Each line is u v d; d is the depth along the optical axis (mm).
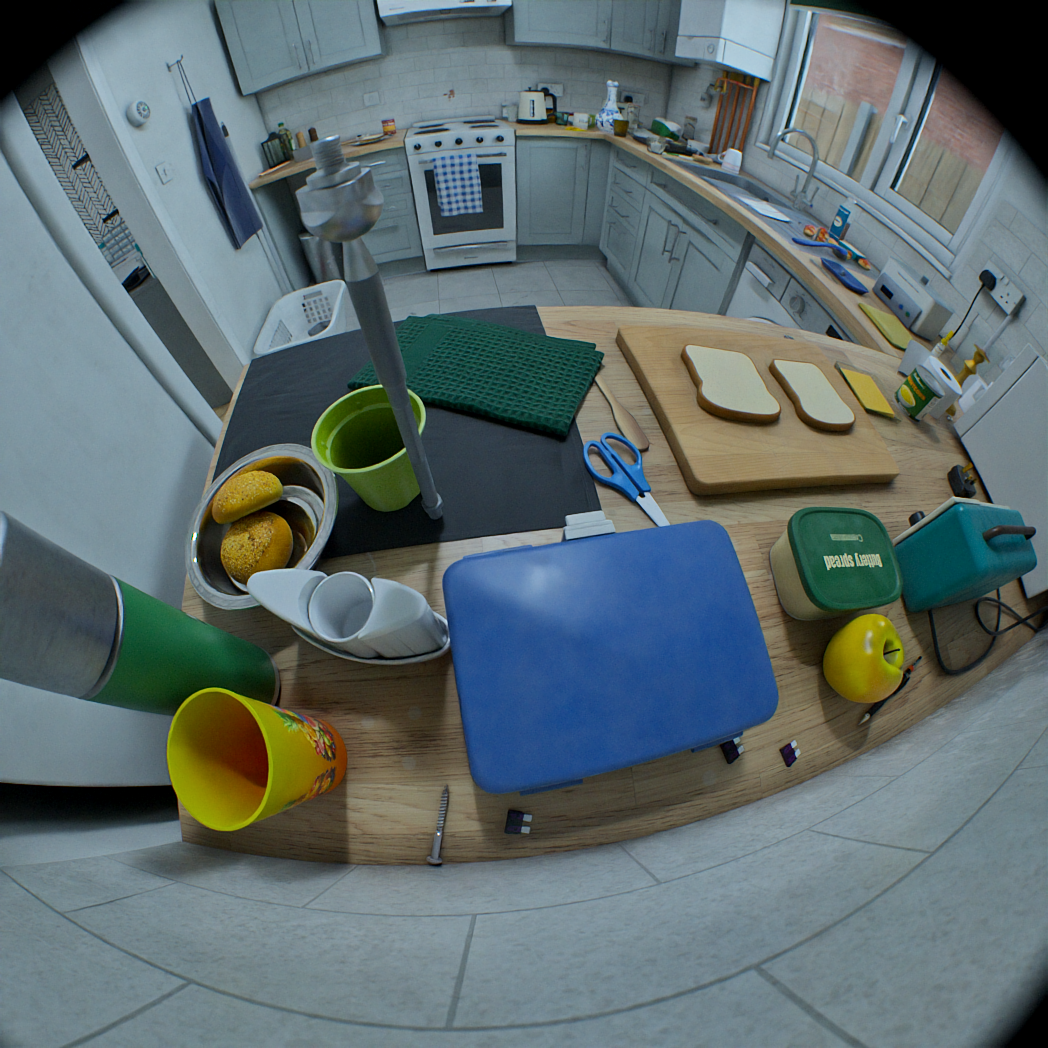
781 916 97
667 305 1381
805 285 667
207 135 671
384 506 354
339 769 276
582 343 428
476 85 1125
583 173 1417
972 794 90
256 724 260
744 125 787
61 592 113
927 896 56
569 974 103
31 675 100
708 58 507
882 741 264
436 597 338
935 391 332
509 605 254
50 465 234
